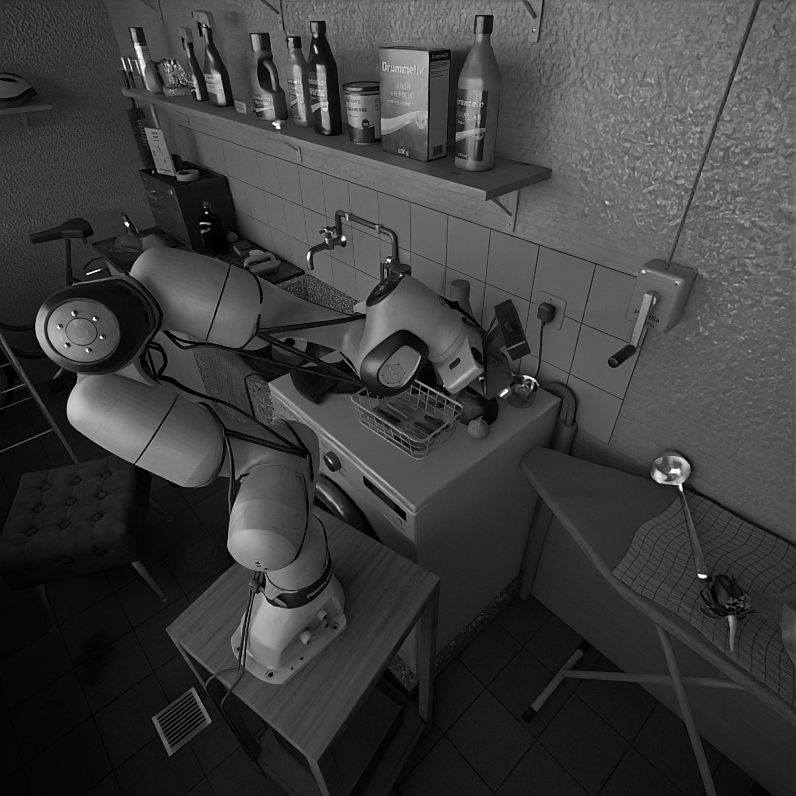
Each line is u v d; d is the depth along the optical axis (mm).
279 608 859
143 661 1739
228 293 644
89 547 1632
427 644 1155
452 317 760
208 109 1745
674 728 1550
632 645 1588
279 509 676
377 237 1643
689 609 932
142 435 635
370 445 1189
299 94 1416
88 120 2600
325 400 1325
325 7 1374
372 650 902
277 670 870
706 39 797
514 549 1656
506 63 1060
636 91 902
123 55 2548
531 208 1168
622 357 1000
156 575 1998
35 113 2449
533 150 1101
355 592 990
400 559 1045
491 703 1614
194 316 641
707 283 954
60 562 1642
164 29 2108
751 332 934
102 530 1641
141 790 1456
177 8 1956
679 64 837
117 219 2900
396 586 998
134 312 582
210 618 954
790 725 1264
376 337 737
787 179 798
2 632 1830
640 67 881
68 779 1480
